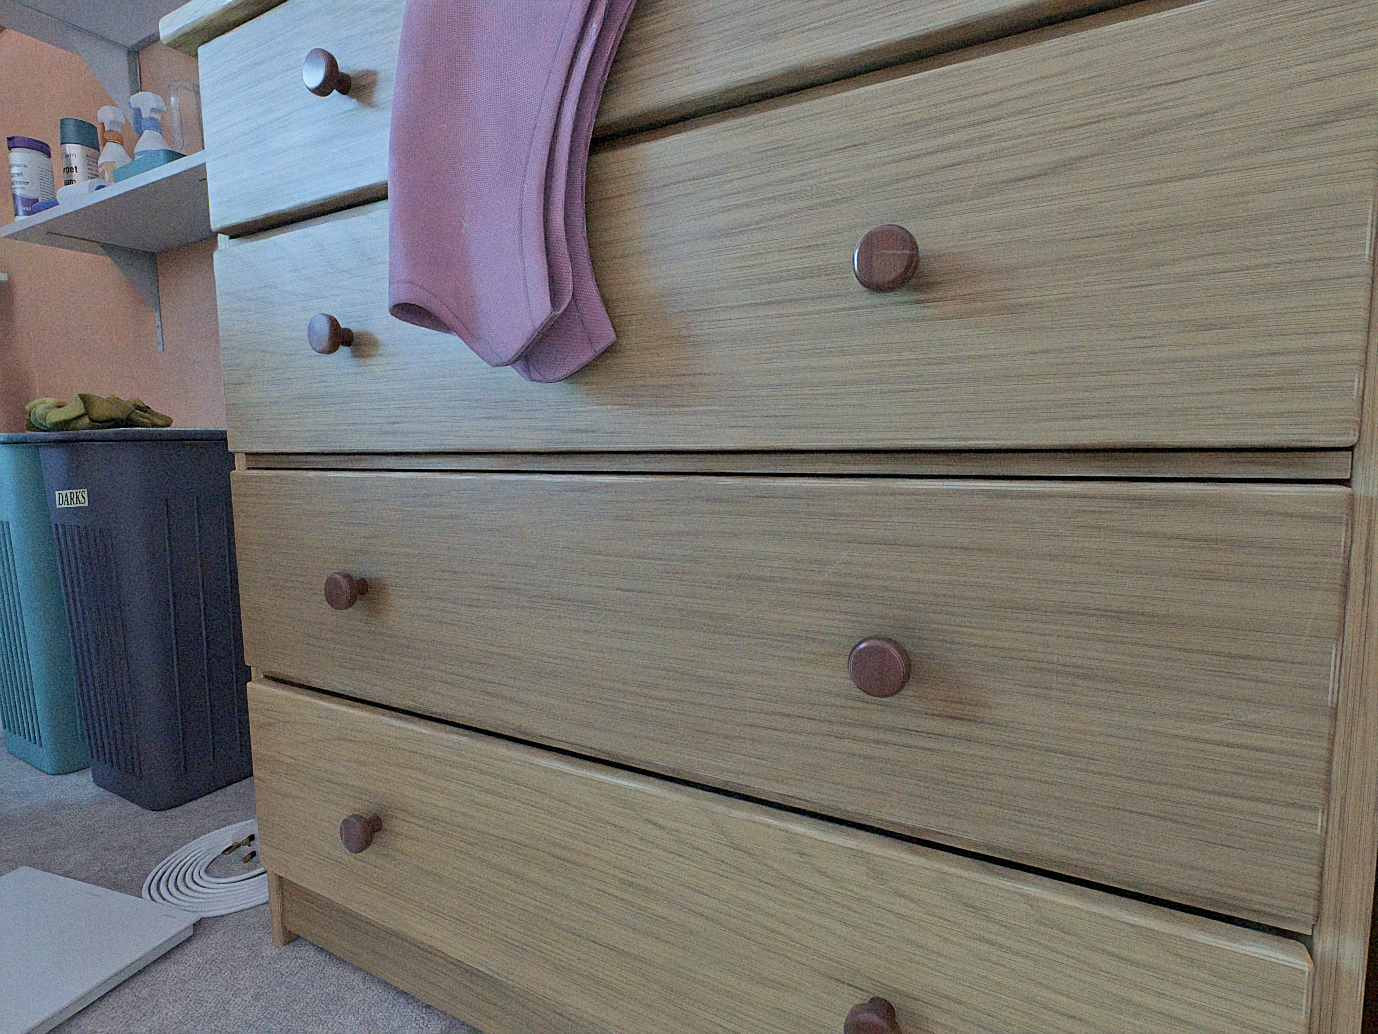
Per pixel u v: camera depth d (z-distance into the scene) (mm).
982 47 353
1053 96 325
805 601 407
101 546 988
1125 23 311
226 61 619
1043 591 347
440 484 542
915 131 355
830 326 385
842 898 414
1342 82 278
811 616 407
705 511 433
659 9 416
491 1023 605
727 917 454
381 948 670
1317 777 303
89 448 975
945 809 380
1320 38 280
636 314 444
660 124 453
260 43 595
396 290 434
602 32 416
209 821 1004
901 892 396
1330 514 293
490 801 548
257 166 613
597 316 439
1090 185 322
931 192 354
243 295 640
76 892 808
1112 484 331
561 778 511
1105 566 333
